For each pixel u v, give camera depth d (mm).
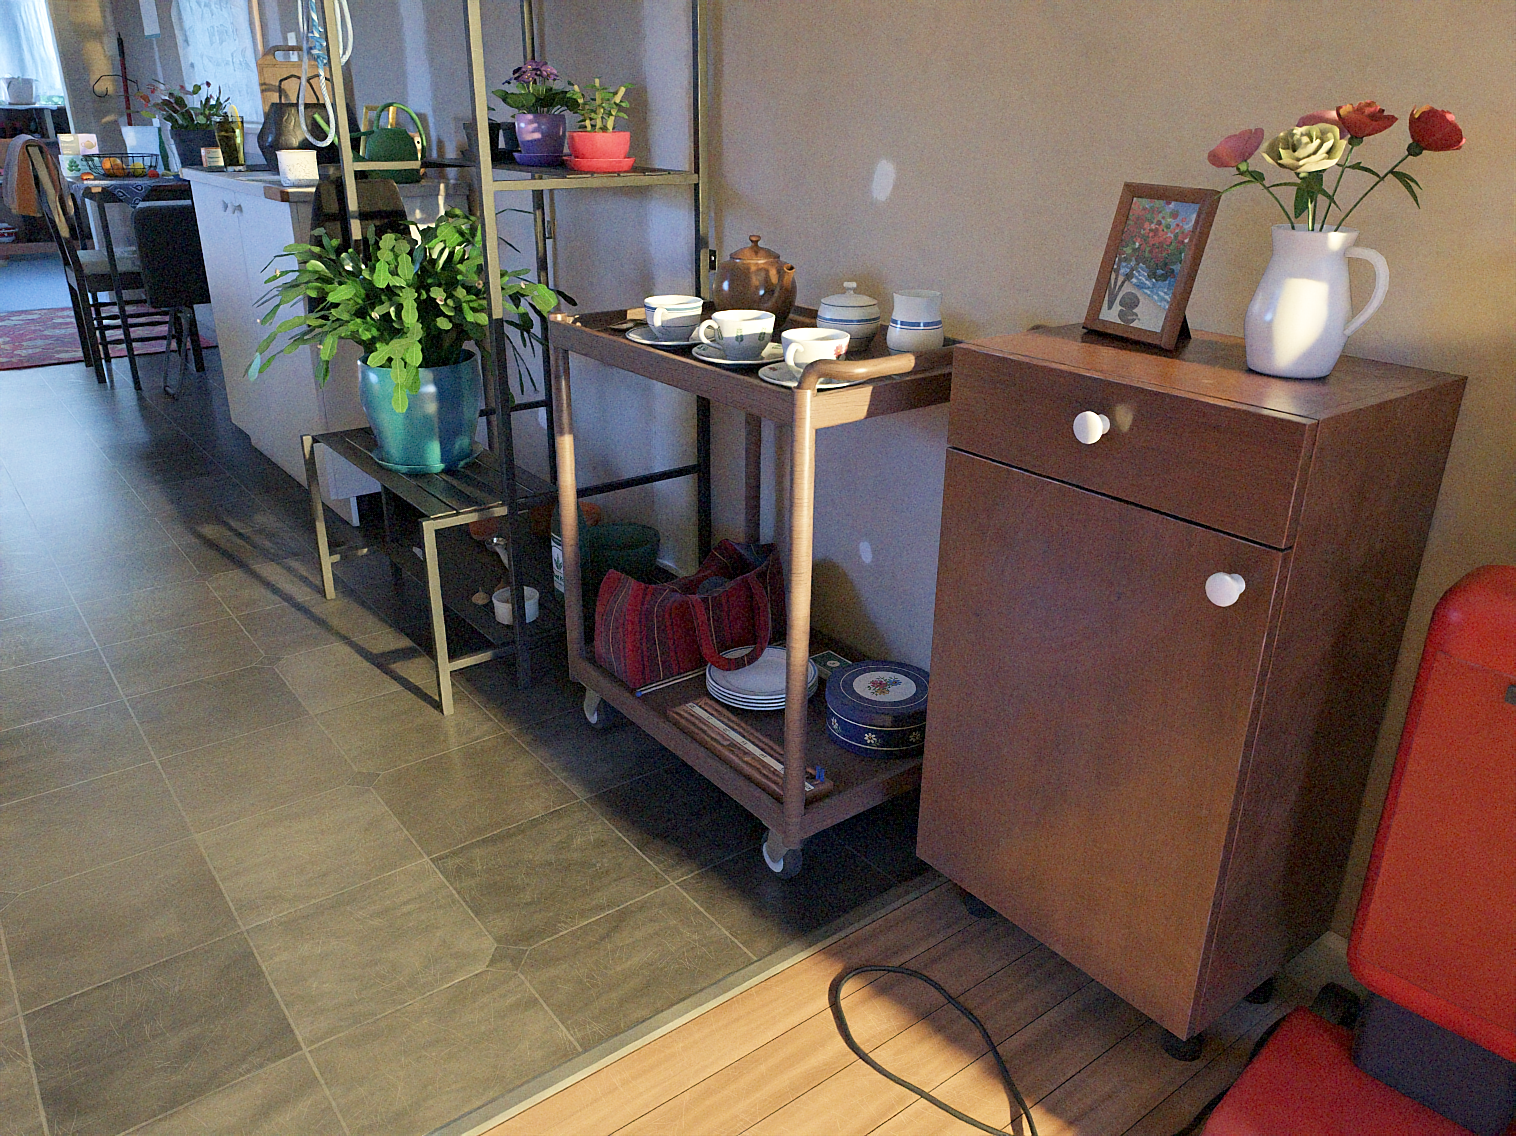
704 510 2314
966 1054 1361
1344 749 1264
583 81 2373
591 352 1695
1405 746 1079
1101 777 1258
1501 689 995
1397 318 1208
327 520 3046
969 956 1517
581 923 1570
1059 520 1223
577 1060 1343
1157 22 1346
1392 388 1100
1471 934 1072
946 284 1702
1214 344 1293
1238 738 1108
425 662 2289
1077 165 1477
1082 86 1445
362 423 2921
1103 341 1303
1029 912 1399
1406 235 1183
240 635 2395
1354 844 1384
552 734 2035
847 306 1650
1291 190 1266
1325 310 1098
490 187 1835
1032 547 1262
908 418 1832
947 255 1688
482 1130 1254
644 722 1832
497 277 1890
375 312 1969
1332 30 1195
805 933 1556
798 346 1413
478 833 1760
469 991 1449
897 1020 1411
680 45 2084
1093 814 1279
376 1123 1262
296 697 2151
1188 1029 1245
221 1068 1331
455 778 1901
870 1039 1382
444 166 2427
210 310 5469
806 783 1636
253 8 3899
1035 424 1219
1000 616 1324
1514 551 1169
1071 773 1292
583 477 2779
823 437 2013
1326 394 1075
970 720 1405
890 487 1903
